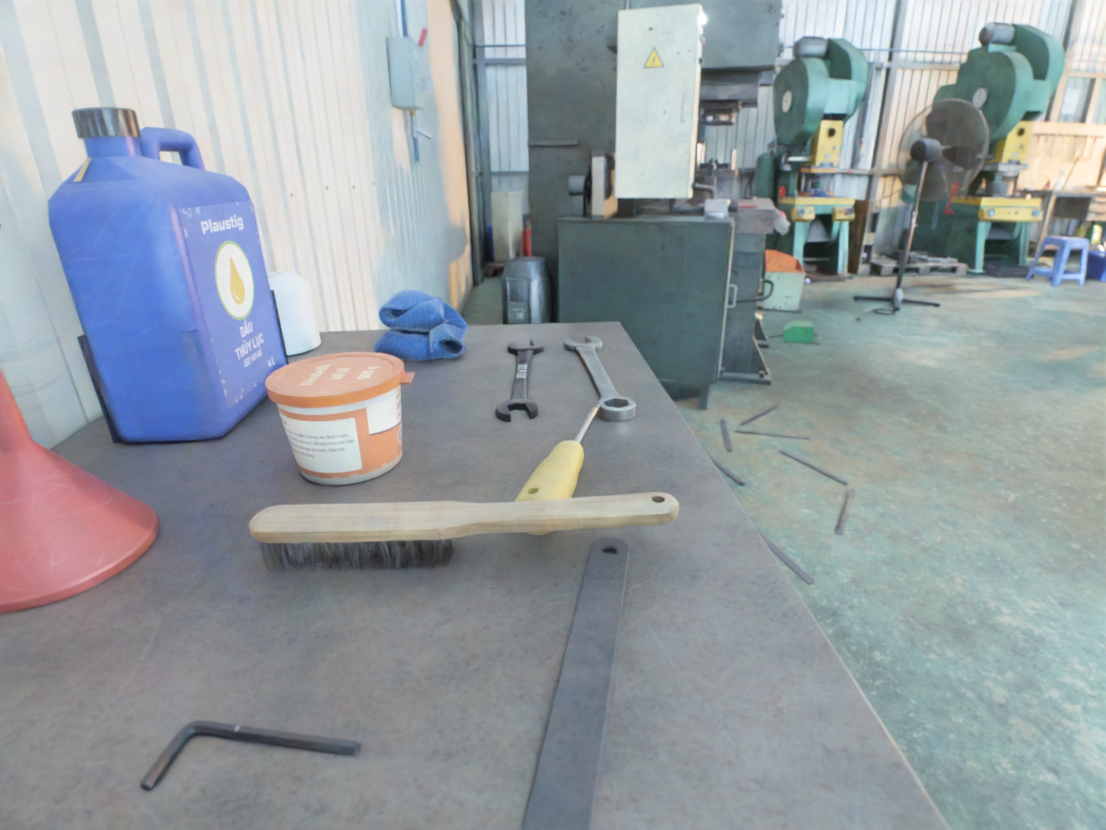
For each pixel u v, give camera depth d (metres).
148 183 0.445
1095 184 7.468
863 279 5.754
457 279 4.265
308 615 0.317
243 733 0.243
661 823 0.211
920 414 2.608
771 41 2.446
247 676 0.277
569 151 2.911
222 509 0.419
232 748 0.240
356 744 0.238
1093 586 1.502
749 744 0.240
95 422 0.574
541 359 0.738
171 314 0.474
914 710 1.178
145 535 0.375
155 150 0.498
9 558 0.319
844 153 7.169
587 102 2.792
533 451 0.499
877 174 7.182
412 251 2.531
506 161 6.981
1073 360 3.305
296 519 0.343
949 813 0.975
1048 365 3.225
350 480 0.448
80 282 0.456
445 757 0.237
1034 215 5.804
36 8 0.526
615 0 2.578
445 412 0.582
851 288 5.330
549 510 0.346
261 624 0.310
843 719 0.249
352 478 0.448
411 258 2.482
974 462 2.173
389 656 0.289
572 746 0.237
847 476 2.099
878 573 1.592
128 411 0.504
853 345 3.630
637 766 0.232
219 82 0.886
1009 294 5.063
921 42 6.670
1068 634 1.349
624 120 2.331
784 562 1.650
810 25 6.547
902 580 1.561
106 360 0.484
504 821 0.212
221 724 0.246
